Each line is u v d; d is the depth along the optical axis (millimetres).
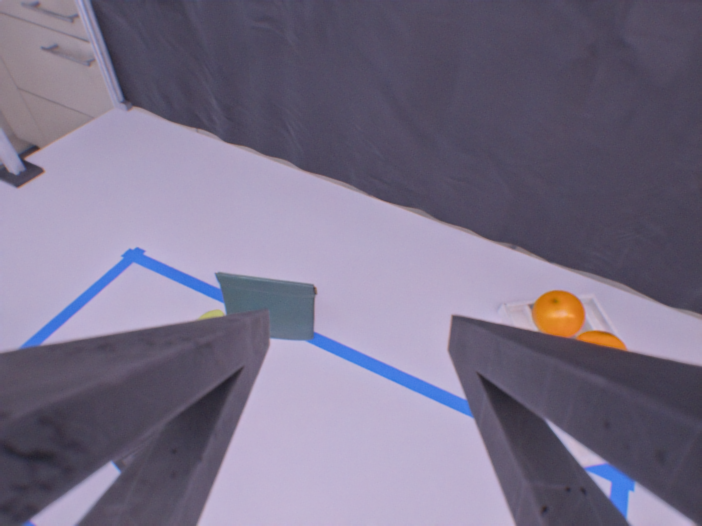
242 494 500
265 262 729
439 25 597
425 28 605
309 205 829
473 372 91
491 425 82
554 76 573
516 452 74
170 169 872
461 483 523
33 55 1500
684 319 707
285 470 520
